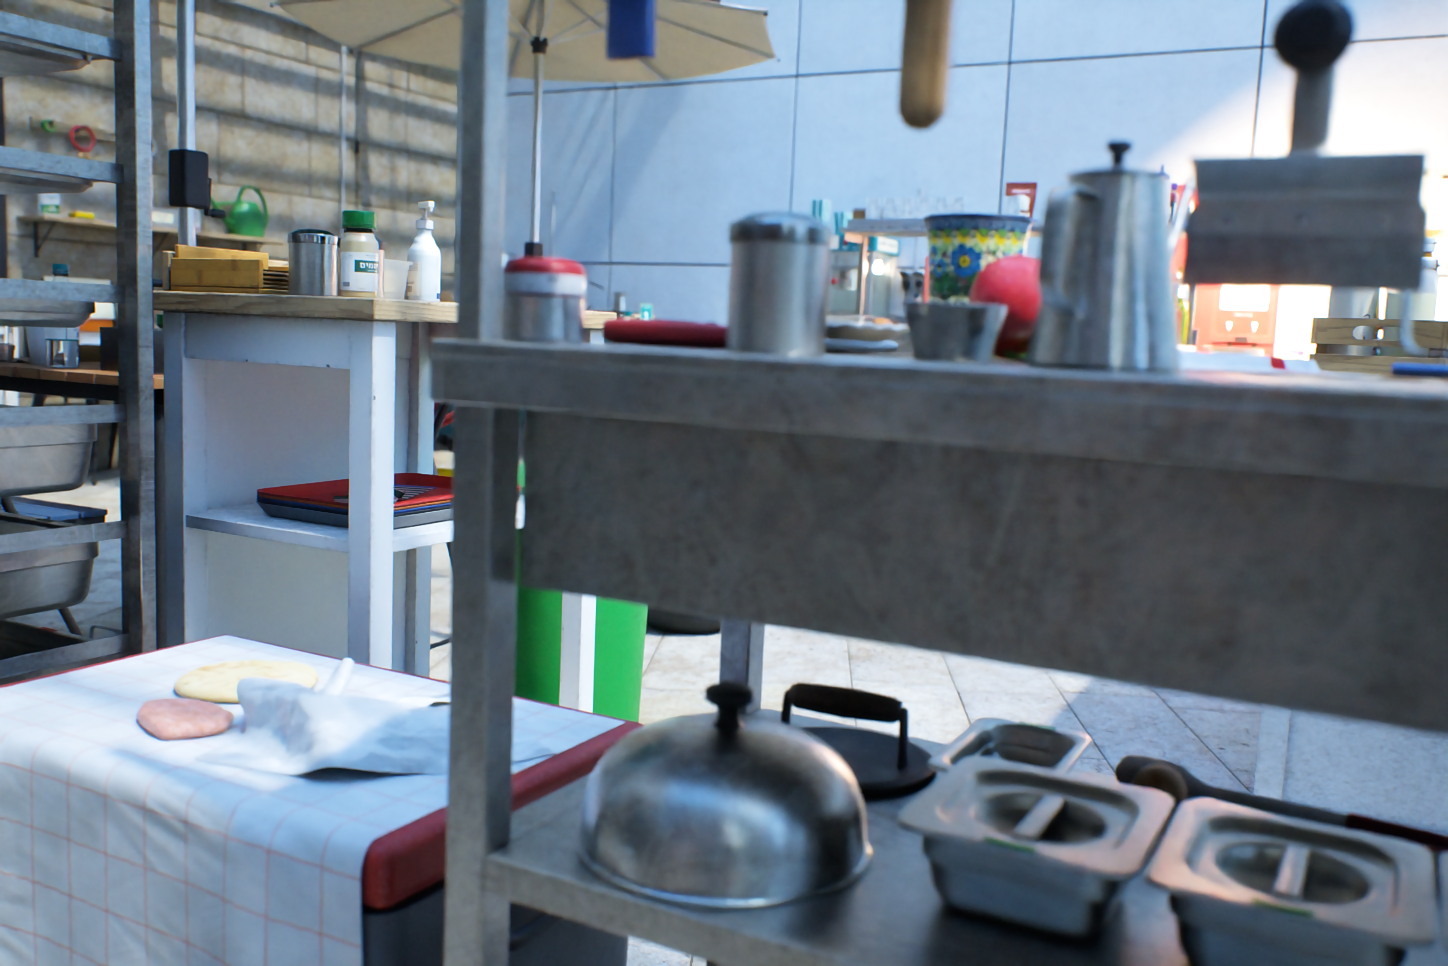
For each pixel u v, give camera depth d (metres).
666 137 8.251
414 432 2.405
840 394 0.764
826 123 7.716
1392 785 2.150
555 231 8.728
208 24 7.146
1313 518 0.691
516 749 1.293
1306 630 0.697
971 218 1.072
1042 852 0.827
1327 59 0.652
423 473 2.424
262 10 7.431
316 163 7.933
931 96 0.775
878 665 3.425
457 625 0.938
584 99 8.526
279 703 1.265
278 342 1.831
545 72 6.498
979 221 1.071
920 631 0.804
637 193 8.391
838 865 0.915
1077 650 0.758
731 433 0.857
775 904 0.881
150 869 1.181
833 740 1.223
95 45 1.645
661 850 0.886
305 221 7.900
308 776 1.199
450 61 6.304
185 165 2.891
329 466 2.241
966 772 0.975
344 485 2.139
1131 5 6.826
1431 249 2.225
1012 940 0.845
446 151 8.968
